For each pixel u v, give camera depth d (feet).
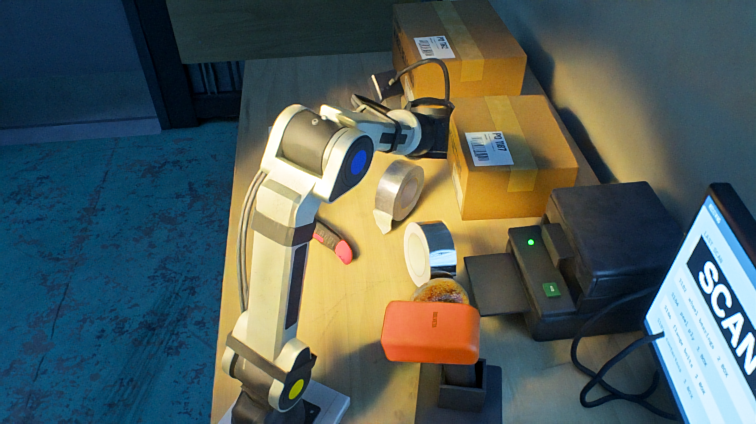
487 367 2.787
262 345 2.164
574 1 4.154
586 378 2.796
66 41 8.315
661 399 2.715
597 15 3.834
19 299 6.735
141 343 6.311
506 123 3.667
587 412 2.667
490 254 3.137
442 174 3.915
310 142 1.909
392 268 3.304
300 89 4.690
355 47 8.628
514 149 3.470
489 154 3.431
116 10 8.111
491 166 3.353
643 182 3.023
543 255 3.004
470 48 4.111
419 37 4.232
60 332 6.405
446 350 2.266
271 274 2.005
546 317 2.757
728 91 2.654
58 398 5.823
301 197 1.873
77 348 6.256
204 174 8.414
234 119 9.436
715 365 1.983
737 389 1.859
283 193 1.876
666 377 2.334
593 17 3.891
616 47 3.627
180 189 8.172
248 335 2.194
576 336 2.728
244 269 2.472
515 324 3.026
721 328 1.944
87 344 6.295
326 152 1.882
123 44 8.461
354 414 2.657
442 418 2.596
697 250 2.090
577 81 4.223
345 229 3.529
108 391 5.887
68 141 8.988
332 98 4.594
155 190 8.154
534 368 2.836
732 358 1.886
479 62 4.013
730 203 1.935
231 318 3.044
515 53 4.065
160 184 8.248
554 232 2.872
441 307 2.383
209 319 6.551
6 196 8.048
